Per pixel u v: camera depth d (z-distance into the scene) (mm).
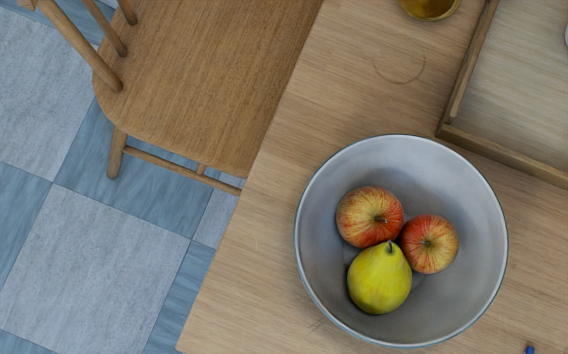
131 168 1864
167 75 1440
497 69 1156
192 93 1436
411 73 1155
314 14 1480
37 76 1898
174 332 1791
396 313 1059
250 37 1464
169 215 1845
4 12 1927
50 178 1849
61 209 1835
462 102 1143
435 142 1028
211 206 1854
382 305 1014
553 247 1112
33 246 1814
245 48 1459
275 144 1122
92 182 1852
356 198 1030
